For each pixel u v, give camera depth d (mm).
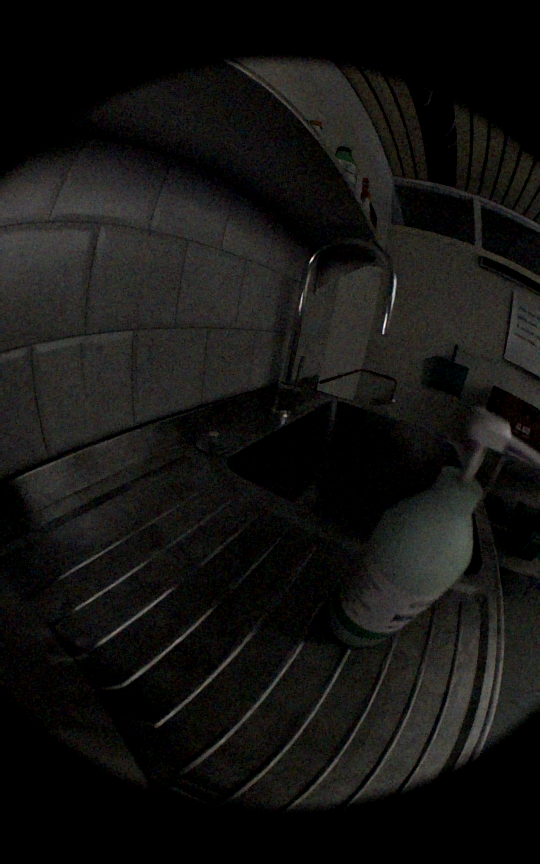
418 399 1566
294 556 275
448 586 116
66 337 205
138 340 302
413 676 128
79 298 197
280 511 340
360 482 953
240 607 203
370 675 138
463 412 1409
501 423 94
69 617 127
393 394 1629
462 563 111
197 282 343
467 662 123
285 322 620
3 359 137
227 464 423
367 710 100
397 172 900
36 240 105
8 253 82
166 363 364
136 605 174
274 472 656
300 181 245
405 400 1619
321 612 206
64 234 132
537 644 418
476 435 105
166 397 390
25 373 171
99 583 178
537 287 737
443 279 1187
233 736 76
